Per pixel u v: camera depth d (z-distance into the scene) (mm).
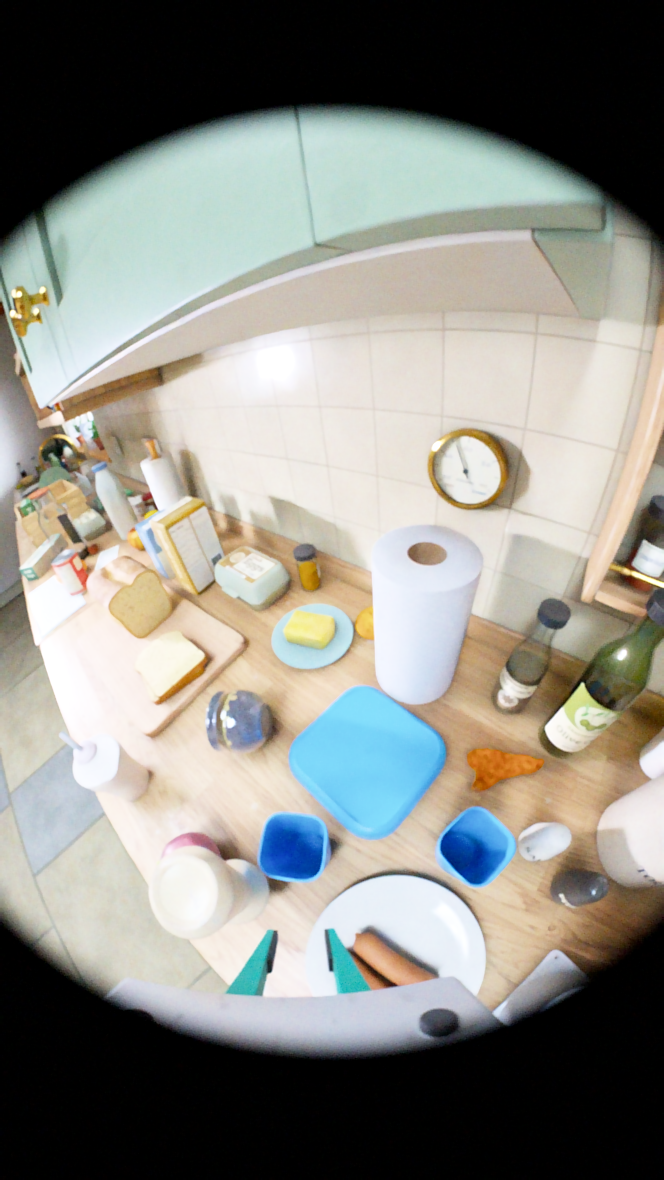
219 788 385
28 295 161
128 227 84
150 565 827
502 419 311
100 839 982
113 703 500
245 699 399
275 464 613
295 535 713
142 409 864
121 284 111
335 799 345
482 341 274
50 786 1145
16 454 2108
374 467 468
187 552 639
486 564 436
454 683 470
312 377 437
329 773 370
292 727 449
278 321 242
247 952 230
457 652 397
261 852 250
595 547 303
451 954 208
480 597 476
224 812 360
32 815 1020
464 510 412
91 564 884
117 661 551
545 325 226
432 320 290
